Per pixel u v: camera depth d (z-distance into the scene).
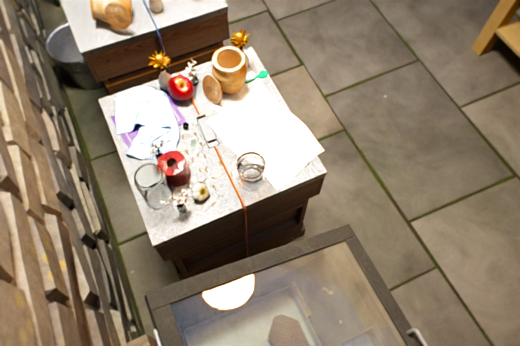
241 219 1.237
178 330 0.922
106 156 2.229
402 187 2.147
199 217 1.152
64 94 2.412
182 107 1.315
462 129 2.300
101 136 2.284
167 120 1.263
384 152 2.238
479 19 2.651
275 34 2.610
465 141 2.266
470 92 2.407
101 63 1.482
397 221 2.066
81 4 1.508
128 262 1.979
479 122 2.318
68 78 2.456
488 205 2.105
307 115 2.343
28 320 0.821
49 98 1.934
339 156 2.228
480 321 1.867
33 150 1.362
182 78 1.275
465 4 2.708
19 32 1.864
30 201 1.133
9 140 1.193
